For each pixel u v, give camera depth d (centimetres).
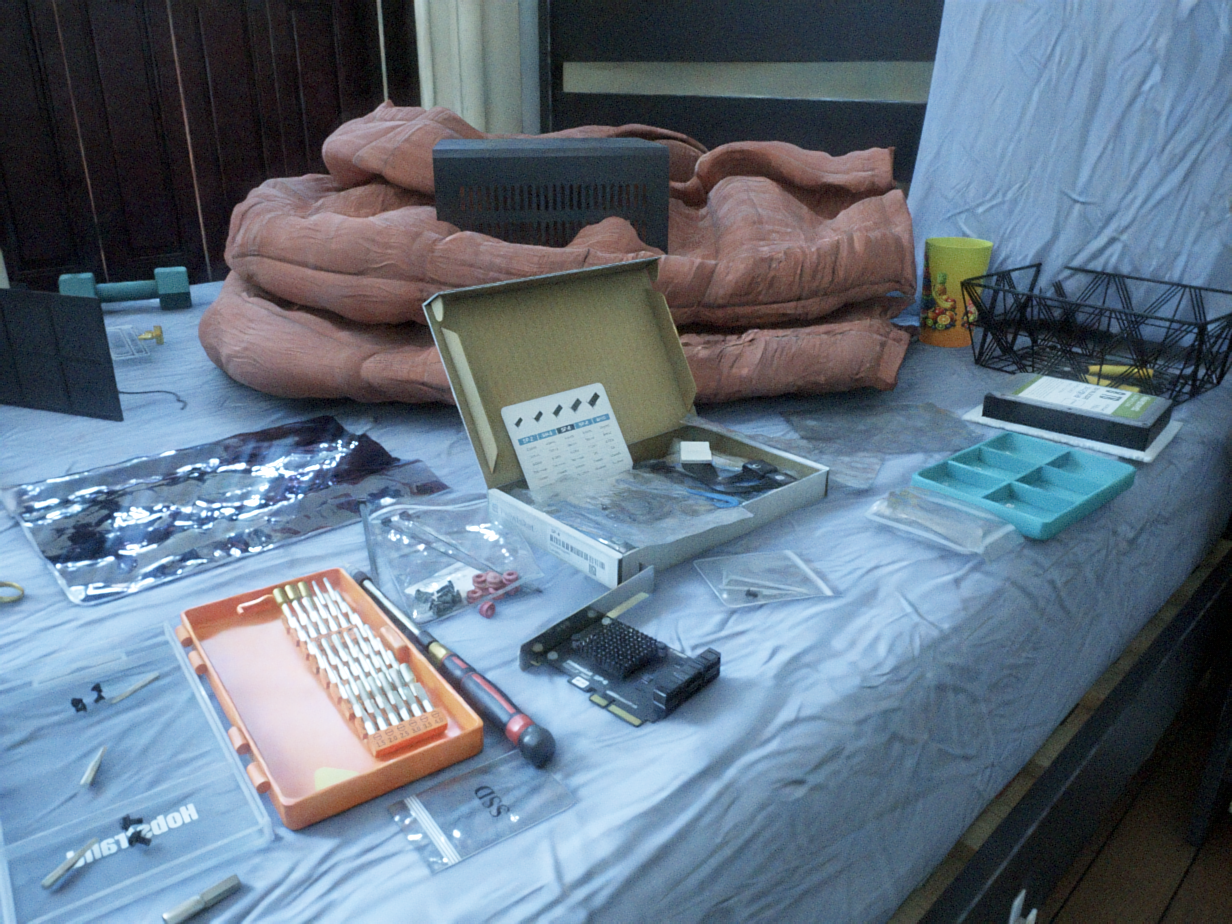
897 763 57.7
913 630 59.3
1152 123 108.7
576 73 205.0
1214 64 104.8
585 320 80.5
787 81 169.8
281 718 49.6
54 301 88.9
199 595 61.6
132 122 176.5
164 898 39.1
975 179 123.4
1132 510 82.2
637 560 62.9
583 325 80.2
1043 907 106.8
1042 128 116.6
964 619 61.9
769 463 79.8
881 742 54.7
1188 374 105.8
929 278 117.8
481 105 201.9
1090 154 113.4
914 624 59.8
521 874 40.4
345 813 43.6
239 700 50.9
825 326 95.2
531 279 75.2
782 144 122.5
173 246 188.3
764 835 46.9
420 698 49.3
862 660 55.9
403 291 90.2
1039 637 72.5
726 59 165.4
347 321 99.4
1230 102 104.7
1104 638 87.9
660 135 165.9
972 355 116.0
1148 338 113.7
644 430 81.6
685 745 48.2
